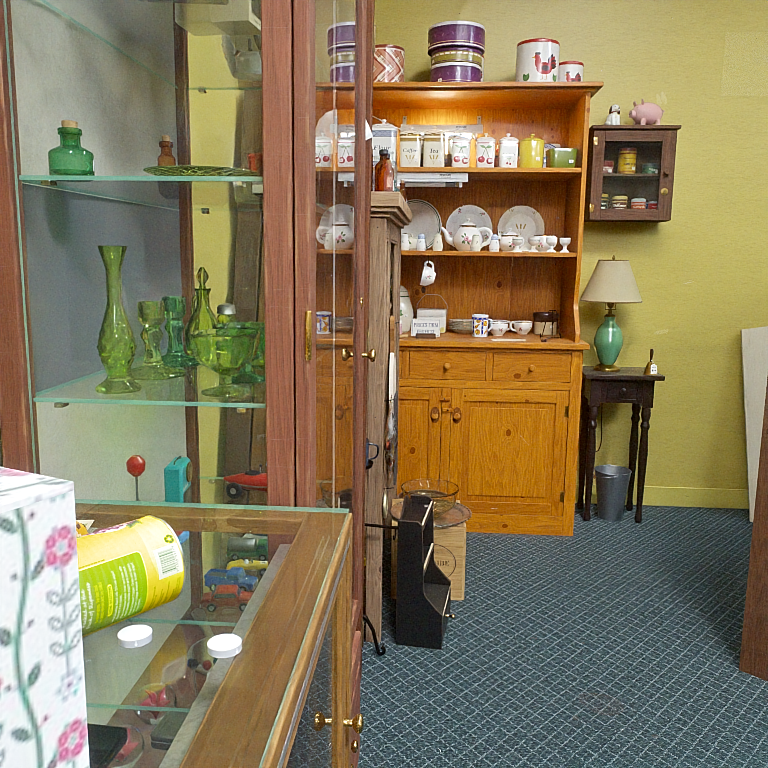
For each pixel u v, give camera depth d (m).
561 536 3.431
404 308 3.607
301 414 0.939
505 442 3.390
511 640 2.495
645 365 3.772
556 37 3.553
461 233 3.500
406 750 1.934
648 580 2.974
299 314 0.919
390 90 3.234
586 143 3.231
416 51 3.607
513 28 3.560
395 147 3.322
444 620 2.497
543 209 3.659
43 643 0.309
